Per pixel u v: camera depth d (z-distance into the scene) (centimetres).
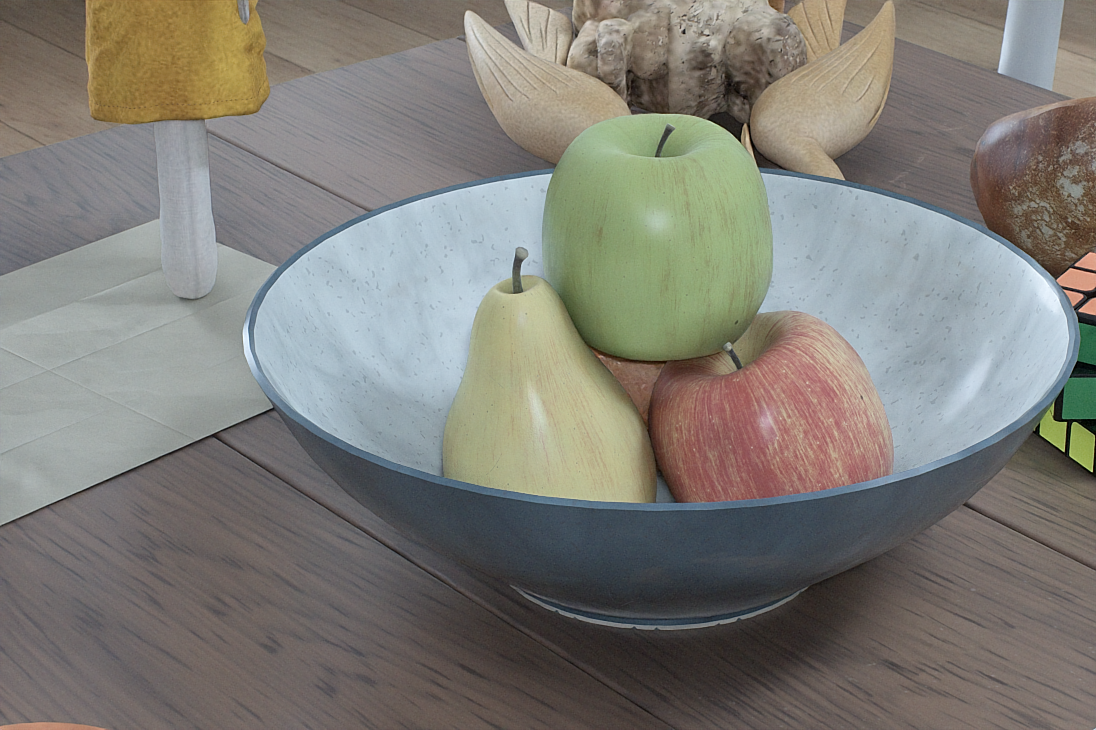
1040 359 91.5
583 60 127.5
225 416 104.7
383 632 90.5
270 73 363.3
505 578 86.4
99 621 91.4
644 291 87.8
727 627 90.4
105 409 105.4
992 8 383.1
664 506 79.8
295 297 95.5
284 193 125.0
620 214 87.3
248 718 86.0
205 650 89.6
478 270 101.9
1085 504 97.6
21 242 120.4
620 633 90.2
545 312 88.0
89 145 130.9
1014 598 91.8
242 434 103.5
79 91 358.3
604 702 86.5
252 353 89.4
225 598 92.6
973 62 363.1
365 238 99.4
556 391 88.3
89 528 97.1
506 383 88.2
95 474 100.6
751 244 88.7
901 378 97.8
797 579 84.9
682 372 90.7
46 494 99.3
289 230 121.1
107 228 121.7
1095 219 108.9
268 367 90.1
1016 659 88.4
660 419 90.3
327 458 85.3
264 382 87.5
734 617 90.7
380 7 387.4
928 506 83.6
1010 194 110.6
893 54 129.7
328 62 366.9
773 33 126.4
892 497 81.7
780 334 90.0
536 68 126.3
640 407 93.8
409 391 97.8
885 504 81.9
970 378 95.3
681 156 88.2
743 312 89.5
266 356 90.7
